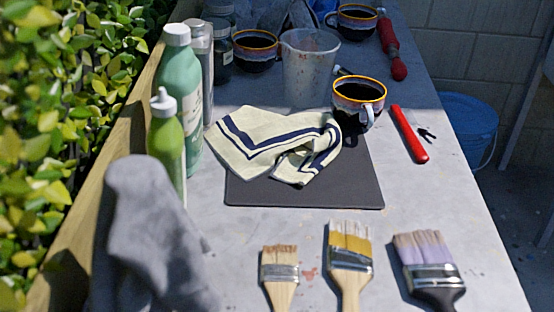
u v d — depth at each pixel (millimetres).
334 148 962
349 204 858
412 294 709
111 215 530
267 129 964
